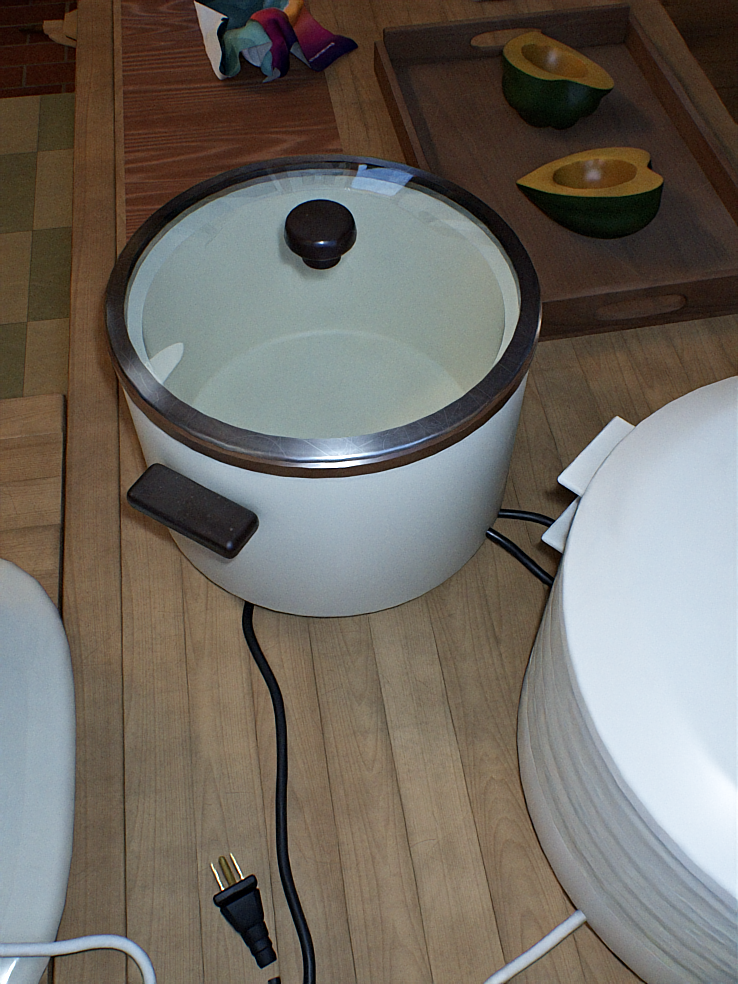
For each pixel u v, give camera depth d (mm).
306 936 575
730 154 1017
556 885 599
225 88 1080
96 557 732
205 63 1108
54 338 2111
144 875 601
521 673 679
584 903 549
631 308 876
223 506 577
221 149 1017
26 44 2773
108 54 1119
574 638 463
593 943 580
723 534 477
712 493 492
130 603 710
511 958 575
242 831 617
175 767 640
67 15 2792
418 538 625
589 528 495
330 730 655
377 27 1154
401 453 540
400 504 583
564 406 819
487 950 577
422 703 666
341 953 576
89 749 647
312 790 632
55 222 2329
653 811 418
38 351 2089
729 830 404
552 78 972
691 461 505
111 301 600
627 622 454
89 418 810
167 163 1003
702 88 1085
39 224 2325
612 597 465
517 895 595
